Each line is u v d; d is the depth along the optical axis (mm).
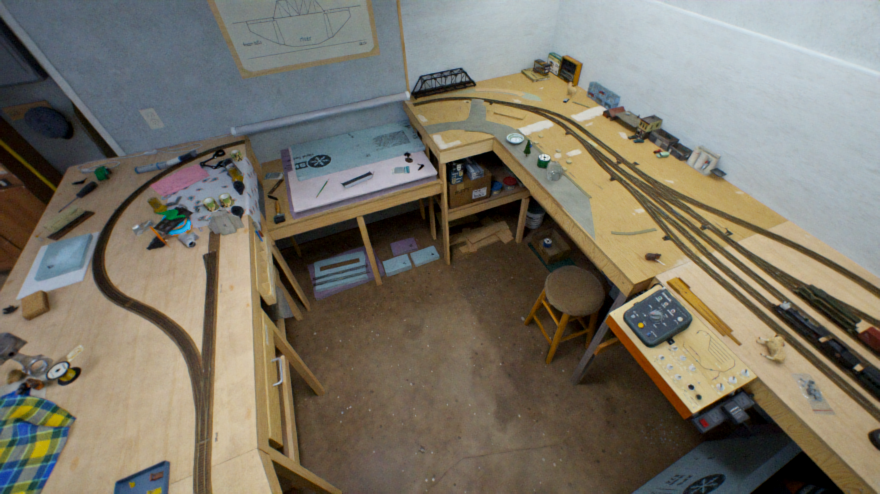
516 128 2108
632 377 2137
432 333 2370
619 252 1436
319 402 2087
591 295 1874
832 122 1309
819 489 1306
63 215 1586
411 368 2211
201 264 1452
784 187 1512
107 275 1425
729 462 1481
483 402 2062
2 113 2439
